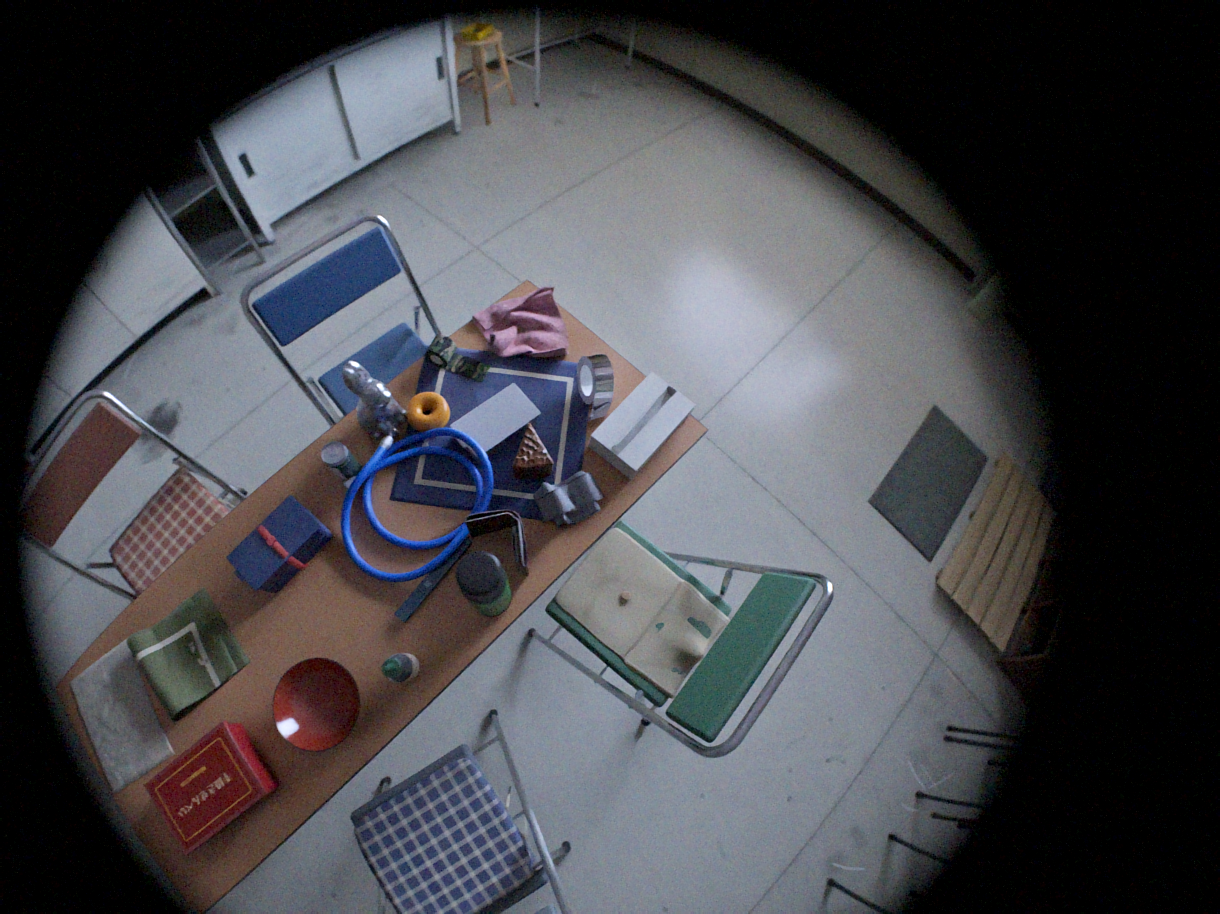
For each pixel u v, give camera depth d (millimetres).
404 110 1986
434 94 2019
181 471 1229
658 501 1731
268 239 2003
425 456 992
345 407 1297
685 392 1868
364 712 846
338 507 956
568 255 2055
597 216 2137
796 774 1474
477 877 960
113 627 865
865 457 1819
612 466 1002
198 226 1906
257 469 1716
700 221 2157
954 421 1895
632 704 982
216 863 752
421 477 979
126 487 1678
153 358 1850
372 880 1344
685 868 1385
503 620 902
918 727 1522
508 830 992
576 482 956
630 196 2189
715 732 783
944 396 1930
